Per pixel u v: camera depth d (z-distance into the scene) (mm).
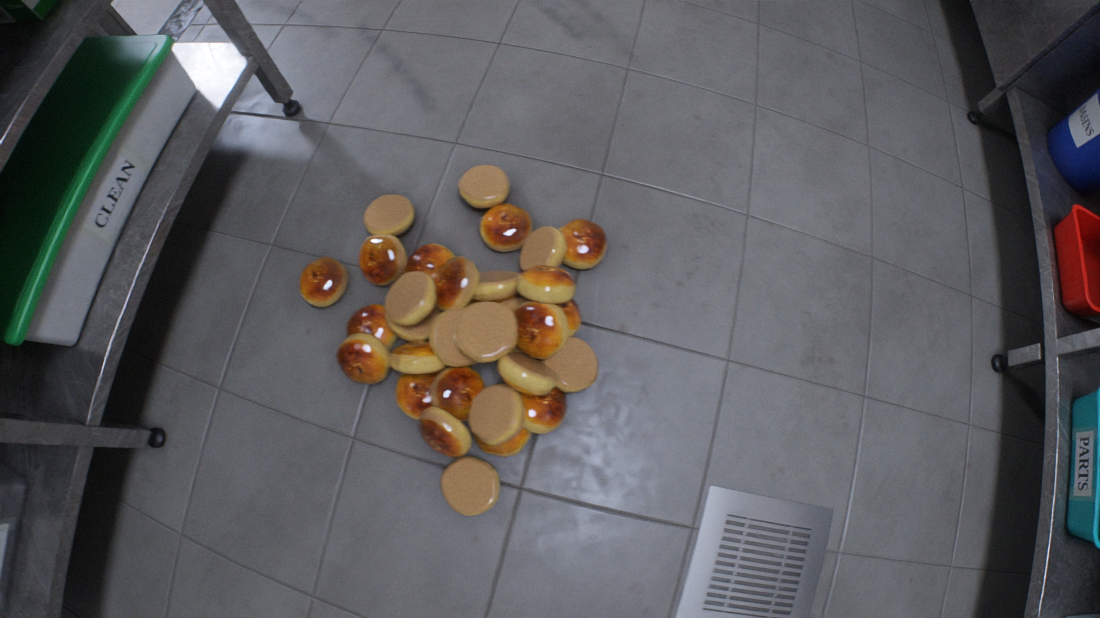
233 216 869
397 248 784
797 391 792
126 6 1067
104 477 735
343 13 1007
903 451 764
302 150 905
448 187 881
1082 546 550
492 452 739
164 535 715
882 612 691
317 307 823
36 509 531
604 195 878
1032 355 696
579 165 894
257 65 756
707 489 753
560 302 715
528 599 709
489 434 681
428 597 708
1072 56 657
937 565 708
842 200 888
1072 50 646
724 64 969
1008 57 791
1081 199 726
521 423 681
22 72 391
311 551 721
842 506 742
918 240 871
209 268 842
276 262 844
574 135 911
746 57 977
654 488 754
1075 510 547
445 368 751
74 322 583
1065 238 661
